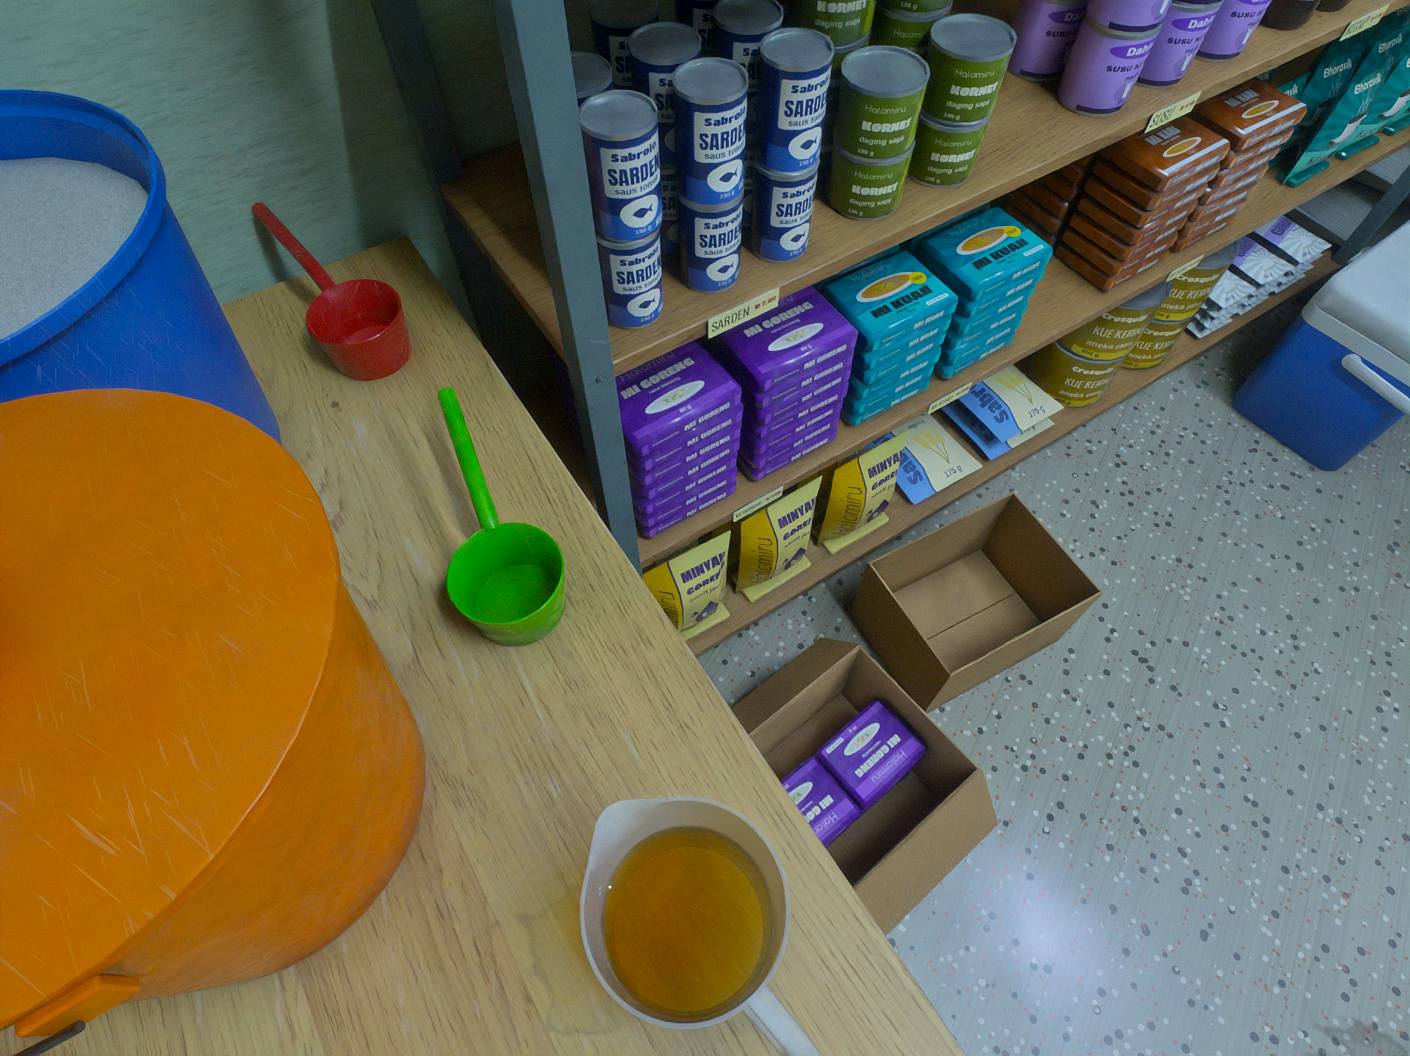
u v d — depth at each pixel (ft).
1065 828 4.137
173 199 2.281
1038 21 2.714
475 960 1.526
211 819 0.895
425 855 1.626
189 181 2.270
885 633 4.411
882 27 2.382
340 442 2.187
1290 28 3.028
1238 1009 3.711
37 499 1.094
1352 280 4.681
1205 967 3.802
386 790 1.404
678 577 3.743
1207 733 4.395
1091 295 3.877
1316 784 4.247
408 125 2.493
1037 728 4.415
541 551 1.908
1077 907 3.942
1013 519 4.563
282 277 2.627
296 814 1.074
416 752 1.622
